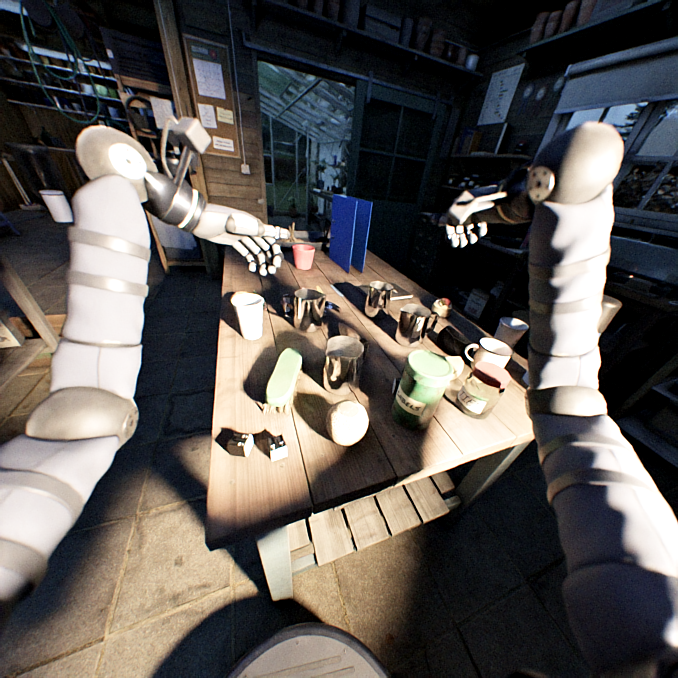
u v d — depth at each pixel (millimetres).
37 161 4506
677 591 165
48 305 2154
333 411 451
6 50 4265
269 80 3548
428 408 485
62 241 3446
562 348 324
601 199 250
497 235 2235
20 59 4354
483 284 2962
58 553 898
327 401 559
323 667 597
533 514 1202
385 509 917
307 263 1226
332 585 913
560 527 250
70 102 4962
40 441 256
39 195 3915
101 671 710
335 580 927
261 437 468
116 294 295
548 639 866
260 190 2719
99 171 273
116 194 279
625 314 1866
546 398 363
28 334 1723
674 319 1653
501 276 2740
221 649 767
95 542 934
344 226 1229
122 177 280
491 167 2701
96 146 265
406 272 3982
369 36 2171
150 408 1434
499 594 947
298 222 6578
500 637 856
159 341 1933
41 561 198
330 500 396
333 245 1386
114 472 1138
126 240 291
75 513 234
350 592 904
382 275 1319
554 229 264
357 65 2416
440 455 481
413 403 482
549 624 897
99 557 902
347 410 449
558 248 272
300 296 782
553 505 274
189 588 865
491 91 2600
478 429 544
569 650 851
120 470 1148
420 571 977
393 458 464
